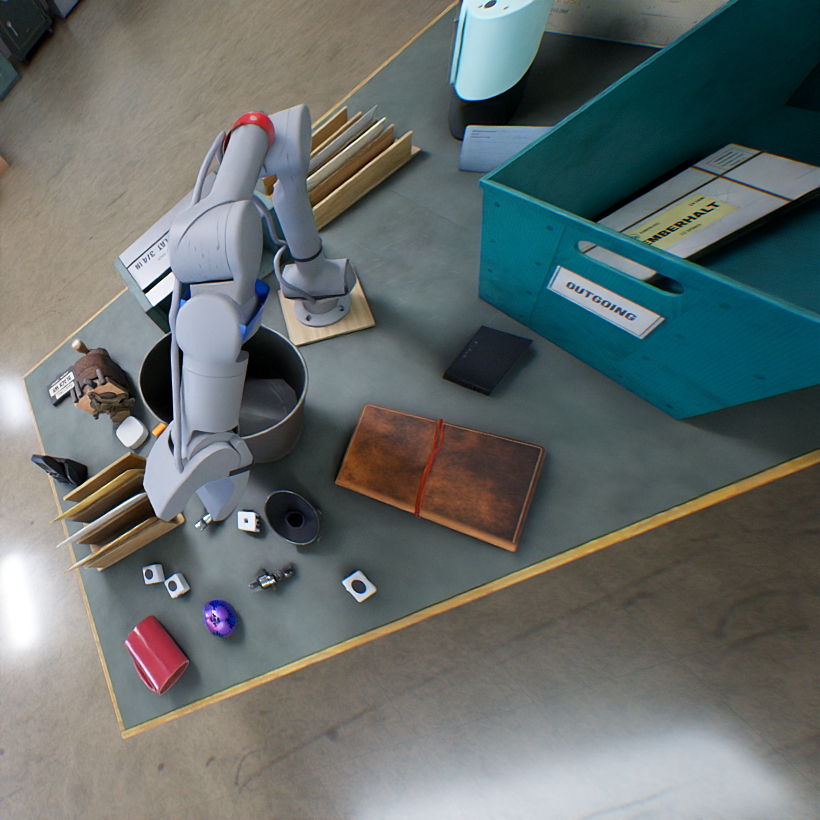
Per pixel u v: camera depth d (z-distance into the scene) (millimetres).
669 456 483
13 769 1656
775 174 485
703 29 400
